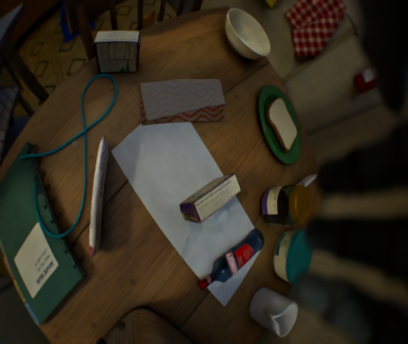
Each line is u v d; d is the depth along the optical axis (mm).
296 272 313
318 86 743
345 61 509
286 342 271
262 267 347
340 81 601
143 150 268
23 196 145
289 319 269
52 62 702
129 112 263
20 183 143
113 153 245
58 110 202
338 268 294
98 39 179
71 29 154
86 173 221
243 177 348
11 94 242
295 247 316
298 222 271
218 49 367
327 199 493
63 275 169
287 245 329
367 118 489
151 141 275
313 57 625
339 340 165
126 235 241
